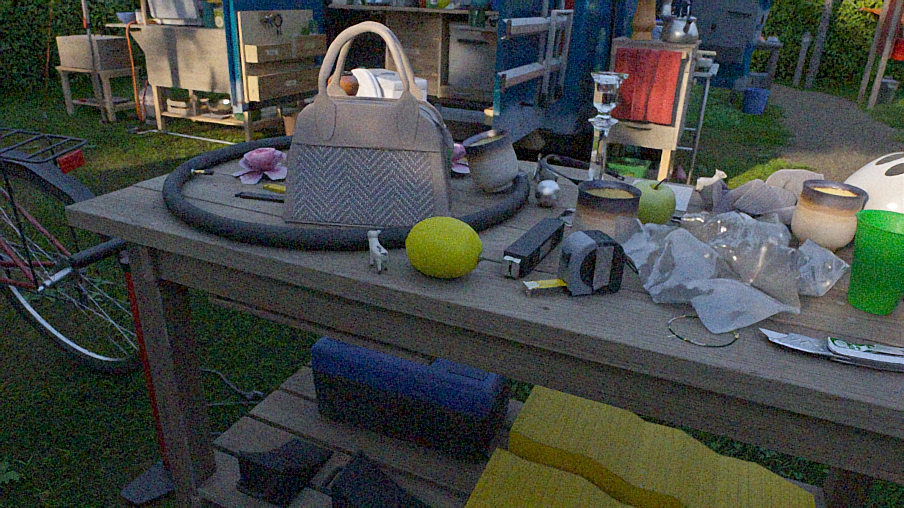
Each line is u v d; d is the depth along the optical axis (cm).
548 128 342.1
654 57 301.0
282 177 106.3
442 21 366.1
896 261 63.8
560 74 310.1
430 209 85.2
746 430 63.0
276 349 197.1
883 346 58.4
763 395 56.3
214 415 165.5
